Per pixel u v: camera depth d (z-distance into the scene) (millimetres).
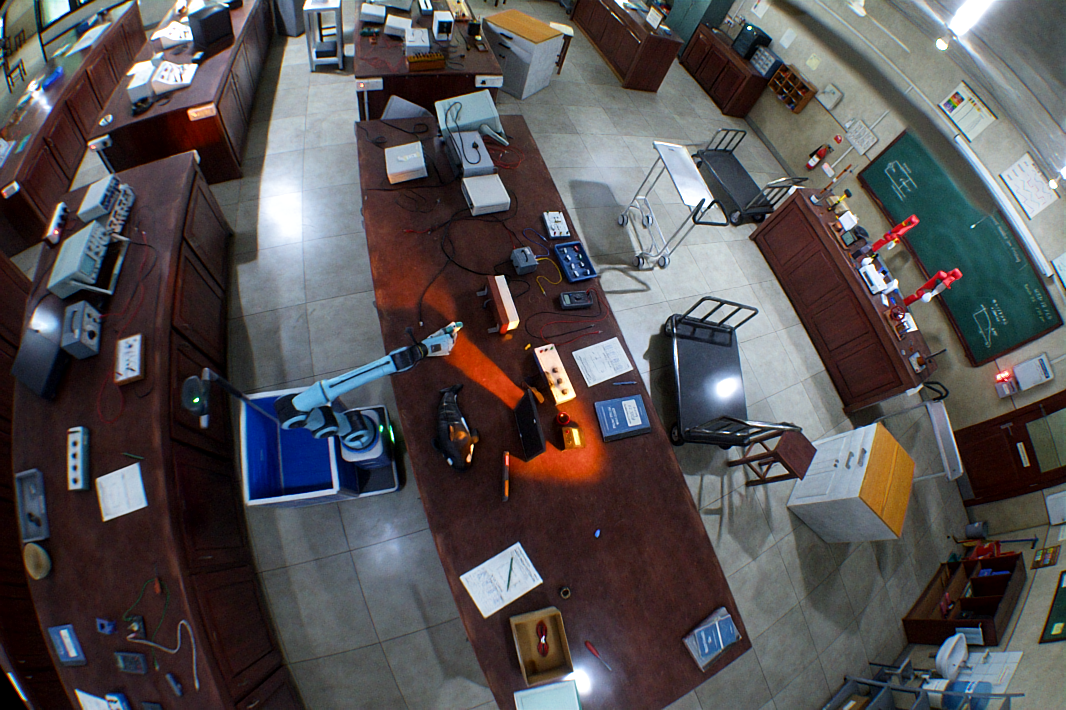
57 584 689
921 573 3265
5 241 1376
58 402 1044
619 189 4176
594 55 5545
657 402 3176
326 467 2055
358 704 1644
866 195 4682
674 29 6295
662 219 4177
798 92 5073
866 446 2780
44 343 1014
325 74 3688
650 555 1767
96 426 1122
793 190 3853
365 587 1992
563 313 2207
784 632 2602
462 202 2329
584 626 1537
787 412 3572
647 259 3835
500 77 3108
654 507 1881
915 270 4308
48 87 1451
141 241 1538
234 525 1710
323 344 2536
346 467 1901
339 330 2616
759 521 2983
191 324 1773
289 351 2432
